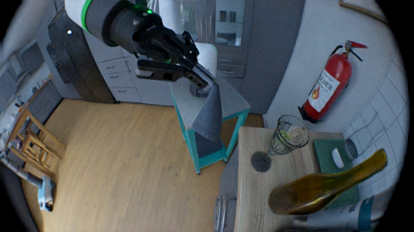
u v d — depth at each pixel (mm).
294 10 539
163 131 1468
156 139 1390
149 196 938
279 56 883
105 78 1413
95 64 1206
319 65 502
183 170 1135
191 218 810
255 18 701
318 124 527
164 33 146
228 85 673
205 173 1108
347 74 240
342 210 59
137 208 840
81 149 1229
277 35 751
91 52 1088
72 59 1099
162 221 778
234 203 355
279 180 266
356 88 232
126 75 1335
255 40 839
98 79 1377
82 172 998
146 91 1504
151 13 118
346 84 288
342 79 270
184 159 1217
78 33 798
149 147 1315
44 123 1531
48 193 505
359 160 175
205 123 187
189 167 1156
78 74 1332
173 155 1250
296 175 264
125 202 863
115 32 115
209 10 725
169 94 1485
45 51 908
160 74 138
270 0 553
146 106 1791
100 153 1222
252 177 285
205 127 189
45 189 486
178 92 644
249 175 289
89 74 1316
